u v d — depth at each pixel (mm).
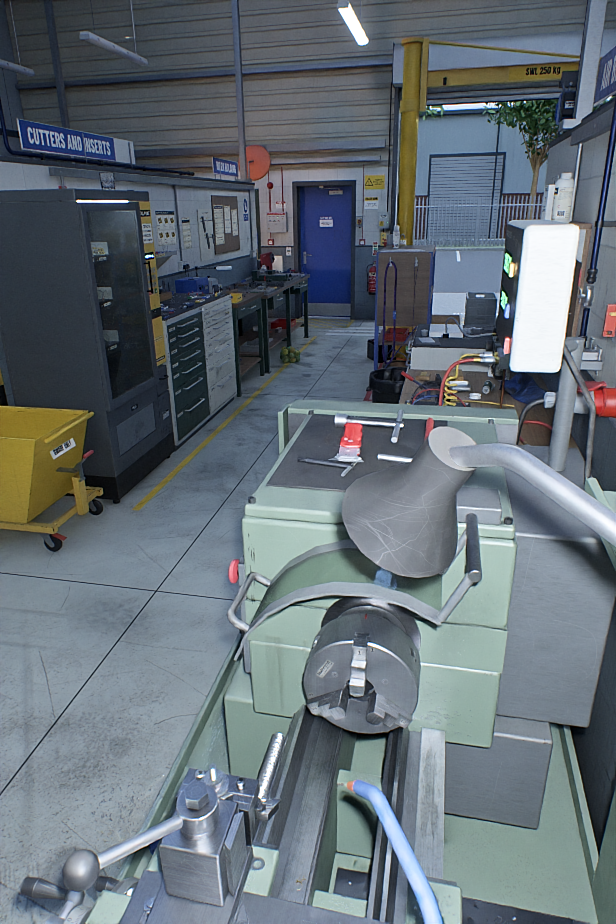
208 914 625
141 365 4263
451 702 976
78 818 1903
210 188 6828
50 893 731
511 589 885
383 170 9279
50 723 2259
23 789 2003
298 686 1032
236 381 6079
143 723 2251
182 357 4714
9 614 2878
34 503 3341
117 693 2393
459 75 5900
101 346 3529
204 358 5152
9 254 3432
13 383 3743
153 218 5570
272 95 9252
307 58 8955
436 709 988
